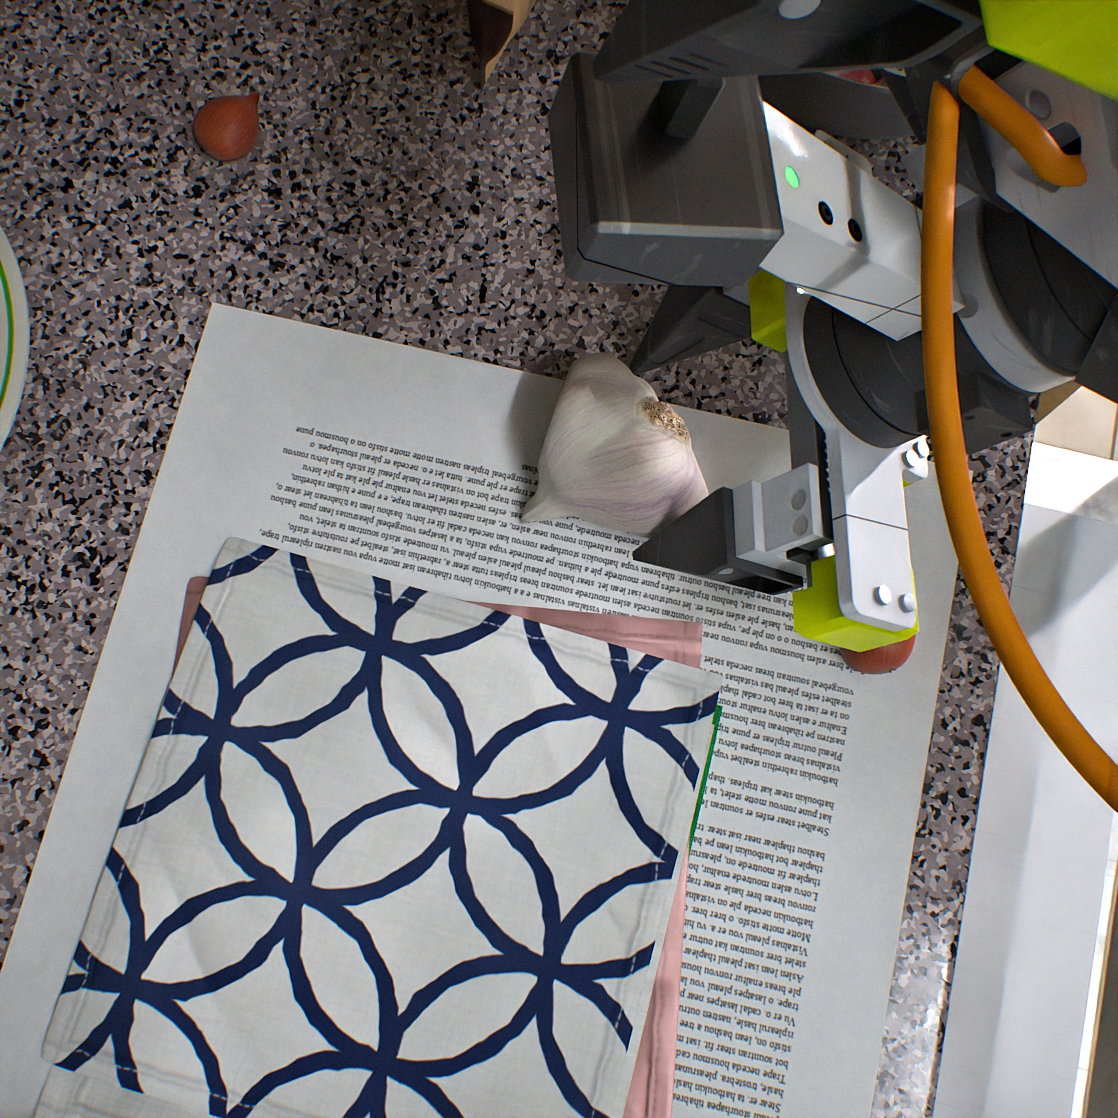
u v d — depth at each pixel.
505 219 0.481
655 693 0.435
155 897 0.417
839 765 0.434
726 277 0.266
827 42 0.178
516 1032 0.409
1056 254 0.297
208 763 0.427
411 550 0.450
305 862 0.420
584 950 0.415
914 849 0.429
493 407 0.462
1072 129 0.281
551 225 0.480
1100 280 0.284
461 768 0.428
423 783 0.427
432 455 0.458
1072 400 1.363
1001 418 0.328
